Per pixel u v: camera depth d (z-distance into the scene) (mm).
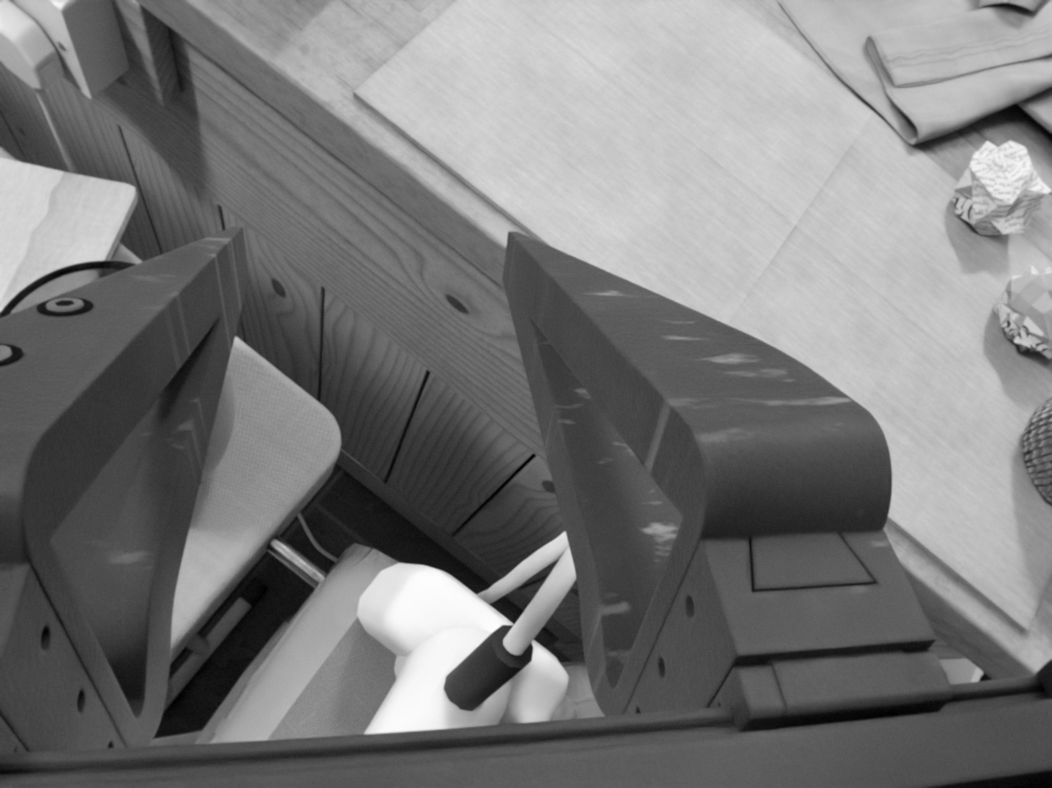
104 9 498
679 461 82
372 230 571
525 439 697
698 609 80
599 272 122
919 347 494
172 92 570
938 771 67
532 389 135
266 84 466
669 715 71
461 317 592
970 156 556
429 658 252
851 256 500
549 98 479
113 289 103
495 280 483
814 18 553
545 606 217
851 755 68
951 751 69
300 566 372
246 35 449
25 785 58
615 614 111
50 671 73
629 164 480
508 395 648
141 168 759
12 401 74
